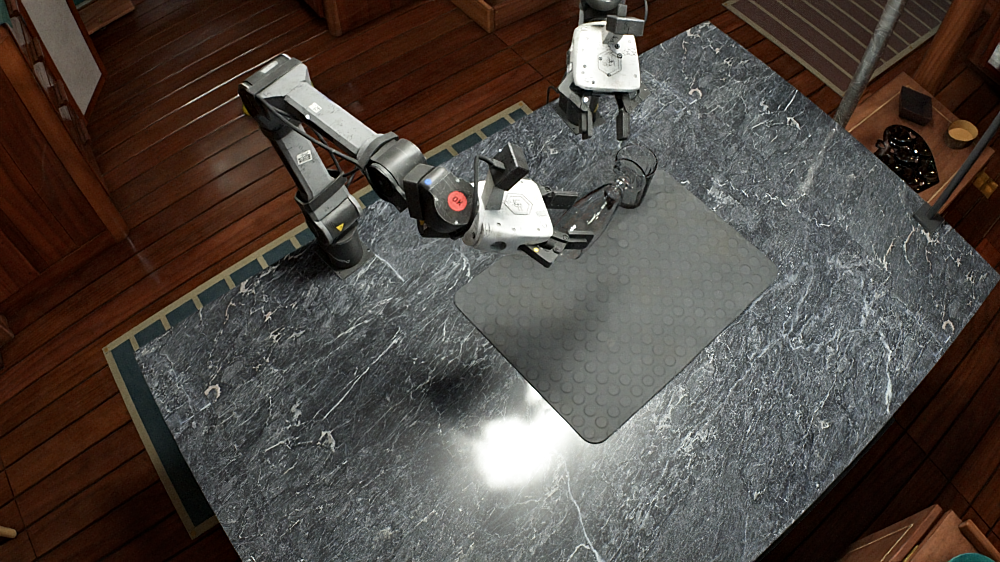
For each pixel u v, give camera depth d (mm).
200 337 1229
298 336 1232
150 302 2088
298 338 1230
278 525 1059
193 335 1230
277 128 1060
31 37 1930
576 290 1277
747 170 1429
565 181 1409
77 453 1822
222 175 2353
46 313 2066
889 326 1241
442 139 2417
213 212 2264
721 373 1198
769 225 1358
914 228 1359
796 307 1264
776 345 1224
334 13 2600
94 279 2130
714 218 1360
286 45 2686
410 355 1216
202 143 2424
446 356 1215
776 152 1456
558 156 1442
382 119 2467
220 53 2675
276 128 1059
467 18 2754
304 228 2224
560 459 1122
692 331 1235
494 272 1296
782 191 1402
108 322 2048
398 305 1265
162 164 2377
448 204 836
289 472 1106
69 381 1940
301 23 2756
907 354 1210
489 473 1110
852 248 1332
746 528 1057
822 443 1127
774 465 1111
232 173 2348
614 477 1106
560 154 1444
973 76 2684
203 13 2821
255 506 1074
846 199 1395
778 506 1074
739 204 1383
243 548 1037
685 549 1043
